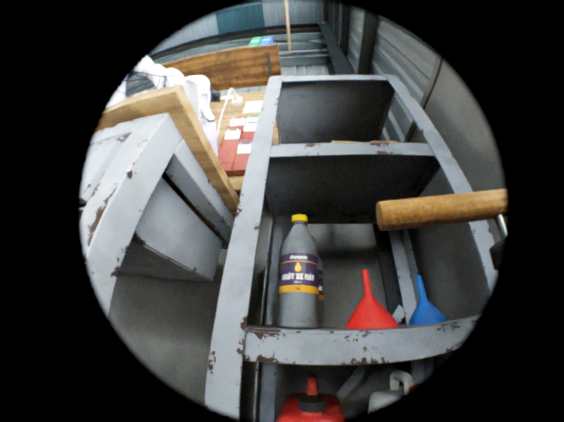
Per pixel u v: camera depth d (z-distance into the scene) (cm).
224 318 26.4
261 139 47.5
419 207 15.5
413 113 50.5
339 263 78.6
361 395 53.4
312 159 50.3
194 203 41.5
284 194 64.2
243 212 36.1
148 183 23.4
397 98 97.1
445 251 51.6
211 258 53.0
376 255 79.2
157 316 70.8
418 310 37.1
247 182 40.1
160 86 58.1
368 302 36.5
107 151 23.0
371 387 54.5
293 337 25.1
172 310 72.0
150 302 73.9
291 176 56.3
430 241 59.4
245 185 39.7
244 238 33.1
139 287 77.5
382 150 43.5
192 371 59.8
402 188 59.2
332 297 71.8
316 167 52.8
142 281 79.0
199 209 43.6
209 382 21.9
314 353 23.9
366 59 129.2
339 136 91.5
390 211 16.0
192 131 29.8
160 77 55.9
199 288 76.6
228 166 90.7
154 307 72.7
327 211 72.8
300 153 44.6
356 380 46.8
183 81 48.9
